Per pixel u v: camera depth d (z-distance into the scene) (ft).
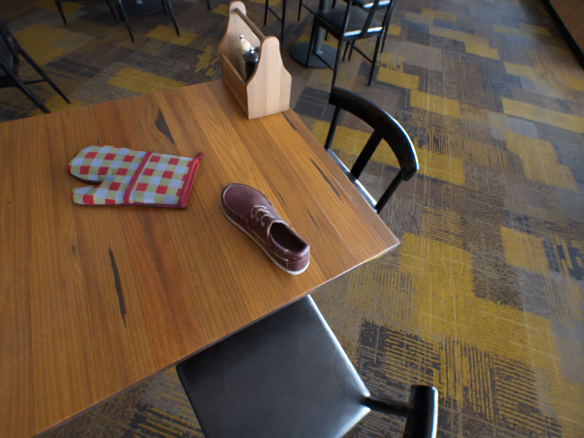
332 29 6.467
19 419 1.378
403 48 9.374
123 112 2.723
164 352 1.598
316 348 2.505
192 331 1.673
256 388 2.292
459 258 4.928
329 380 2.372
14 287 1.723
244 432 2.126
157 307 1.732
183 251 1.959
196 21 9.116
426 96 7.819
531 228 5.464
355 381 2.392
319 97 7.320
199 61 7.775
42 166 2.265
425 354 3.976
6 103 6.113
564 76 9.286
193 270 1.887
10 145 2.359
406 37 9.883
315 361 2.444
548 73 9.304
